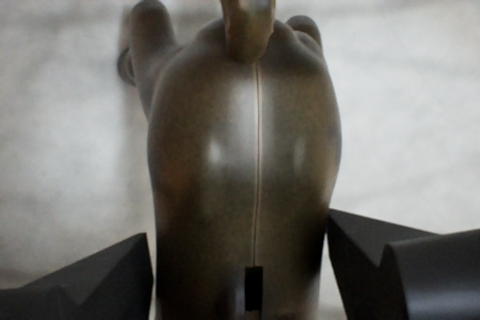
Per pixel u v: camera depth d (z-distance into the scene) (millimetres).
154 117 242
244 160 234
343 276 246
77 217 306
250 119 234
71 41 287
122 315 234
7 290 194
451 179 317
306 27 267
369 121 307
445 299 186
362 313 238
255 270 244
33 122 293
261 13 227
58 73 289
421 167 314
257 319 248
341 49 297
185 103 236
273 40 239
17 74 288
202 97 234
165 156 239
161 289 254
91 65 290
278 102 235
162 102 240
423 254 189
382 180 314
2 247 306
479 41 302
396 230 231
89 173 301
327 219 253
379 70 301
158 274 255
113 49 289
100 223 307
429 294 186
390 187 315
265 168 235
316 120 239
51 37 285
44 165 299
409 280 186
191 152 235
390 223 238
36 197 302
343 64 299
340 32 296
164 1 286
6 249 307
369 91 303
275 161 235
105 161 301
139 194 306
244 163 235
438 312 185
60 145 297
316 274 253
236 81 234
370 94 304
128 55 278
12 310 189
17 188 300
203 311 246
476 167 317
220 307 243
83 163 300
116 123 297
